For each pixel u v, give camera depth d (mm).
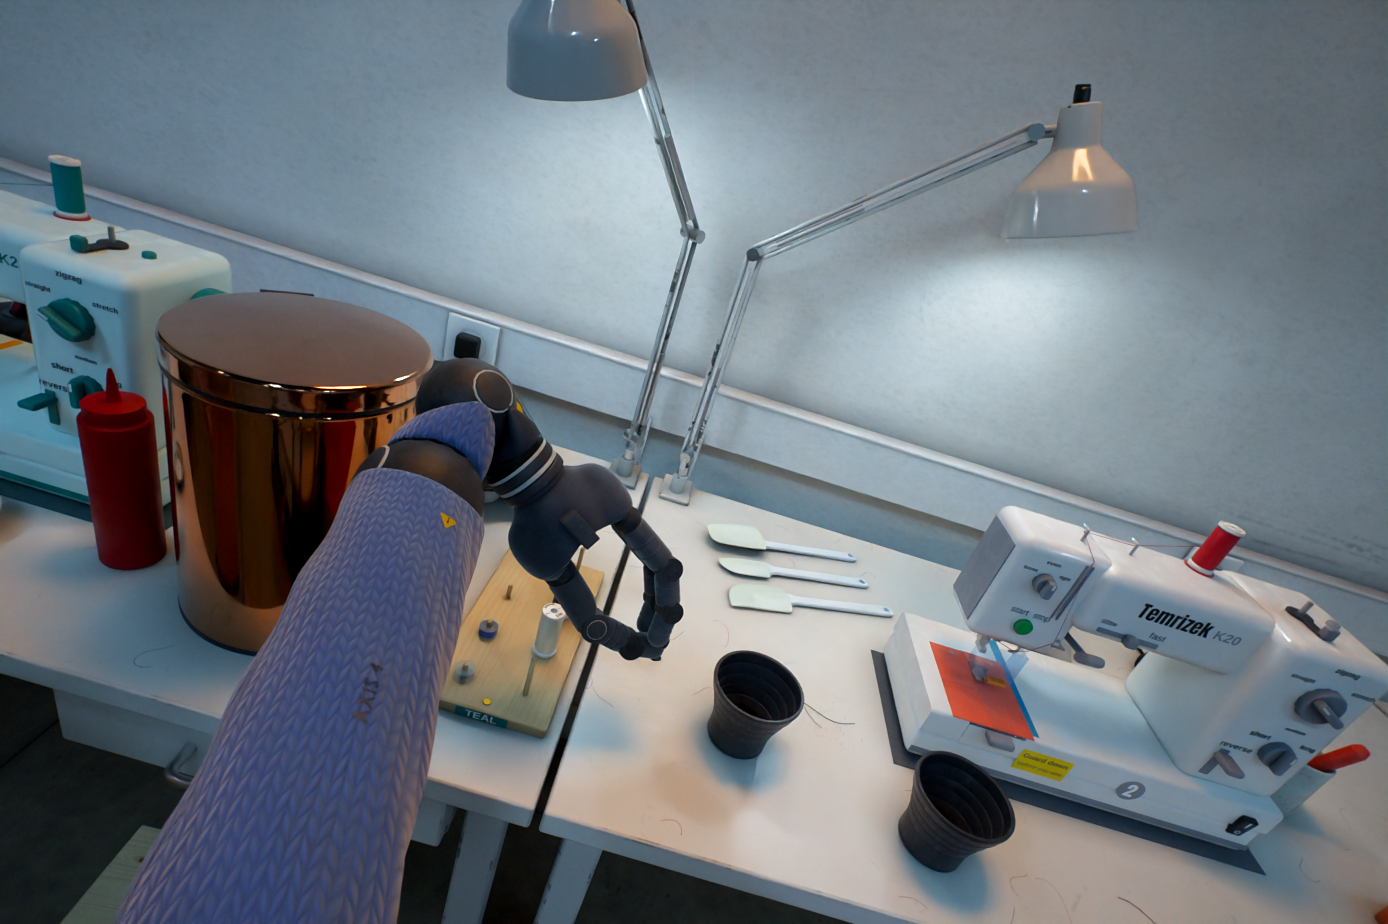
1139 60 860
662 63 921
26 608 605
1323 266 940
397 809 274
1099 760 722
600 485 569
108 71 1008
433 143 1001
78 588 638
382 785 272
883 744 756
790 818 639
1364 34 823
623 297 1072
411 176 1026
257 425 514
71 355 657
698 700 735
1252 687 684
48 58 1009
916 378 1077
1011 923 609
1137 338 1011
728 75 919
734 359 1097
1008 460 1121
